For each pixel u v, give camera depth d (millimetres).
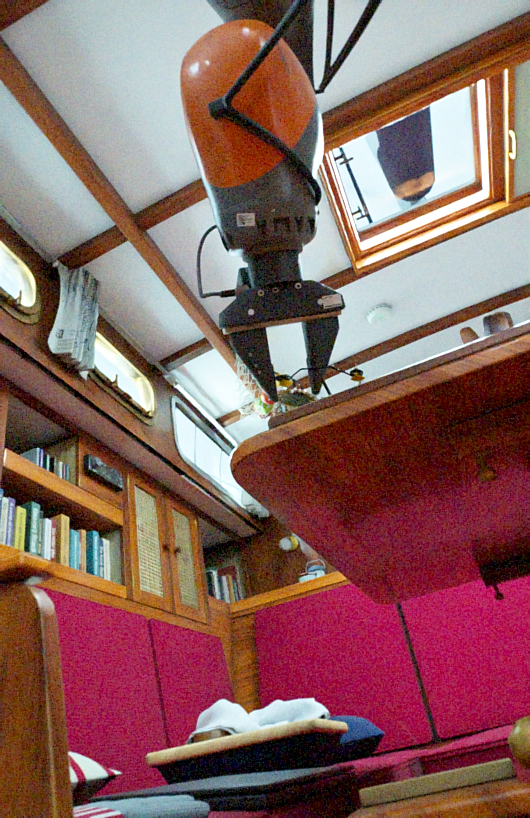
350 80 1507
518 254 2201
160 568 1961
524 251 2193
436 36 1459
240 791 550
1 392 1482
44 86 1338
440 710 1770
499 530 916
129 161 1540
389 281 2184
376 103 1539
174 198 1634
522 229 2092
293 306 550
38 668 383
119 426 1830
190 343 2181
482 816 450
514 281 2333
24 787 347
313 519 719
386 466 626
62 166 1500
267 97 489
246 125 488
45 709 366
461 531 882
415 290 2260
